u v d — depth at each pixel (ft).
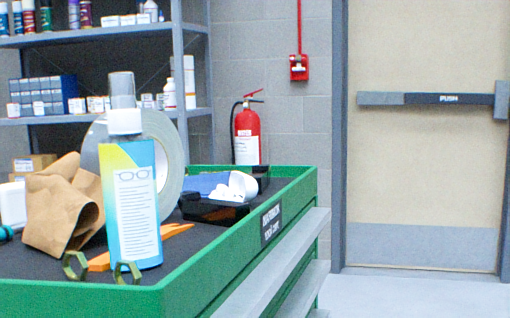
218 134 11.556
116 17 9.819
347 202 11.966
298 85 10.900
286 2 10.424
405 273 11.926
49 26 10.344
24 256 2.022
